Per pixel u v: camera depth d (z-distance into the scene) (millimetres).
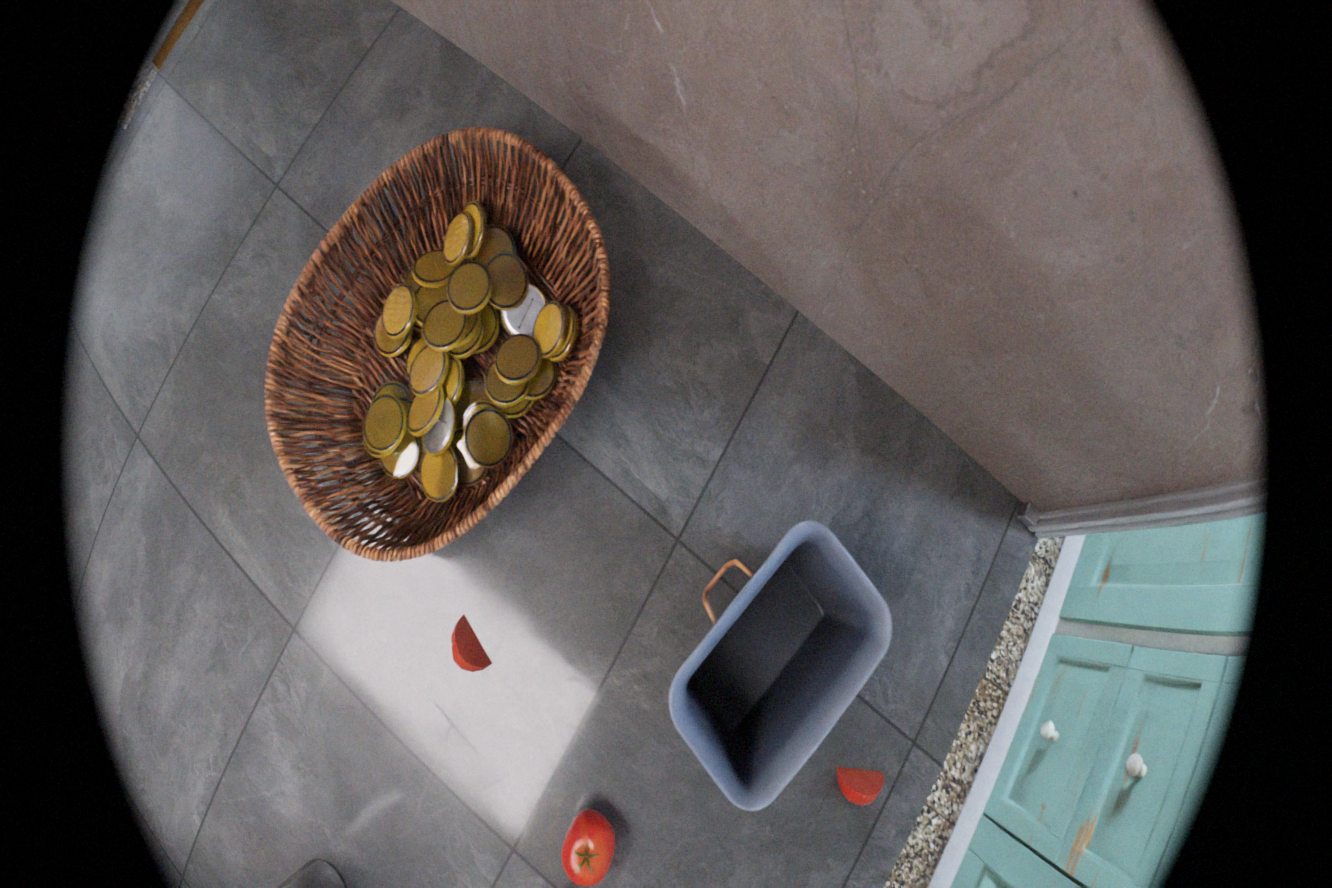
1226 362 312
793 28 380
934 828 1274
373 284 653
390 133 713
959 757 1298
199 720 608
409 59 729
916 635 638
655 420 667
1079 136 294
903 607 643
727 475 660
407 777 608
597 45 542
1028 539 655
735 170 557
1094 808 892
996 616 642
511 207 660
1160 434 411
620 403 669
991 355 502
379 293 666
